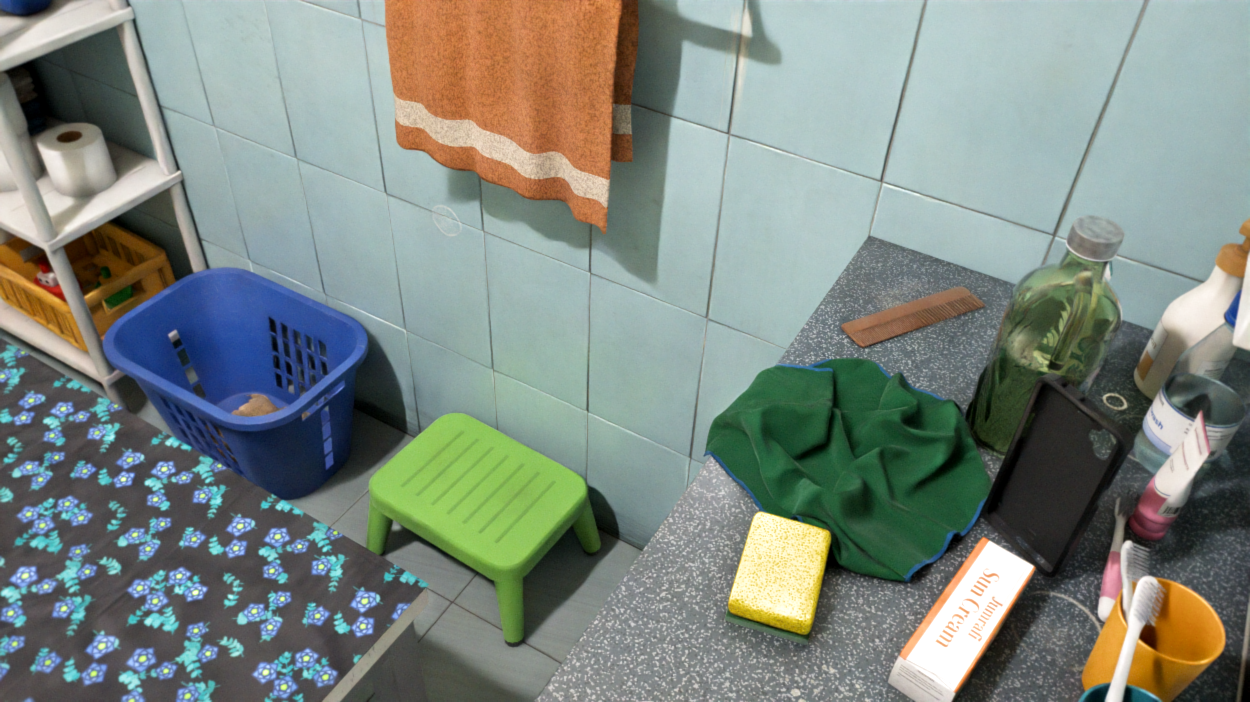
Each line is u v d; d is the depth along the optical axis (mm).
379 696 865
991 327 1099
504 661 1697
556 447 1835
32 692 702
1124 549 698
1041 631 807
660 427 1649
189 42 1711
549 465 1782
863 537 847
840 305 1118
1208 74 939
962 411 997
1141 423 994
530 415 1820
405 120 1399
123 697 702
